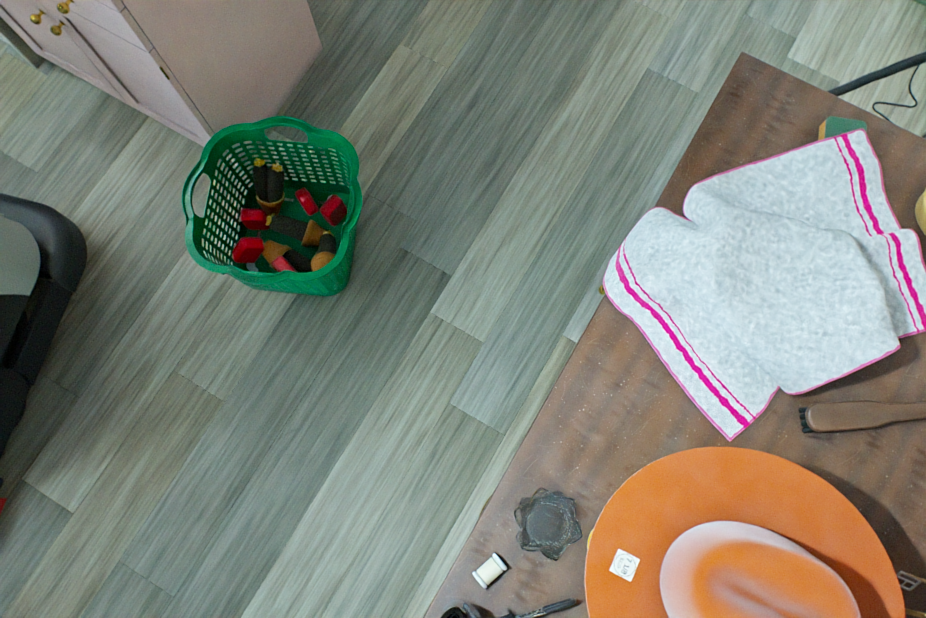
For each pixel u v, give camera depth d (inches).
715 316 42.42
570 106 90.35
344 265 79.43
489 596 42.25
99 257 86.23
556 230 86.29
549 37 92.84
